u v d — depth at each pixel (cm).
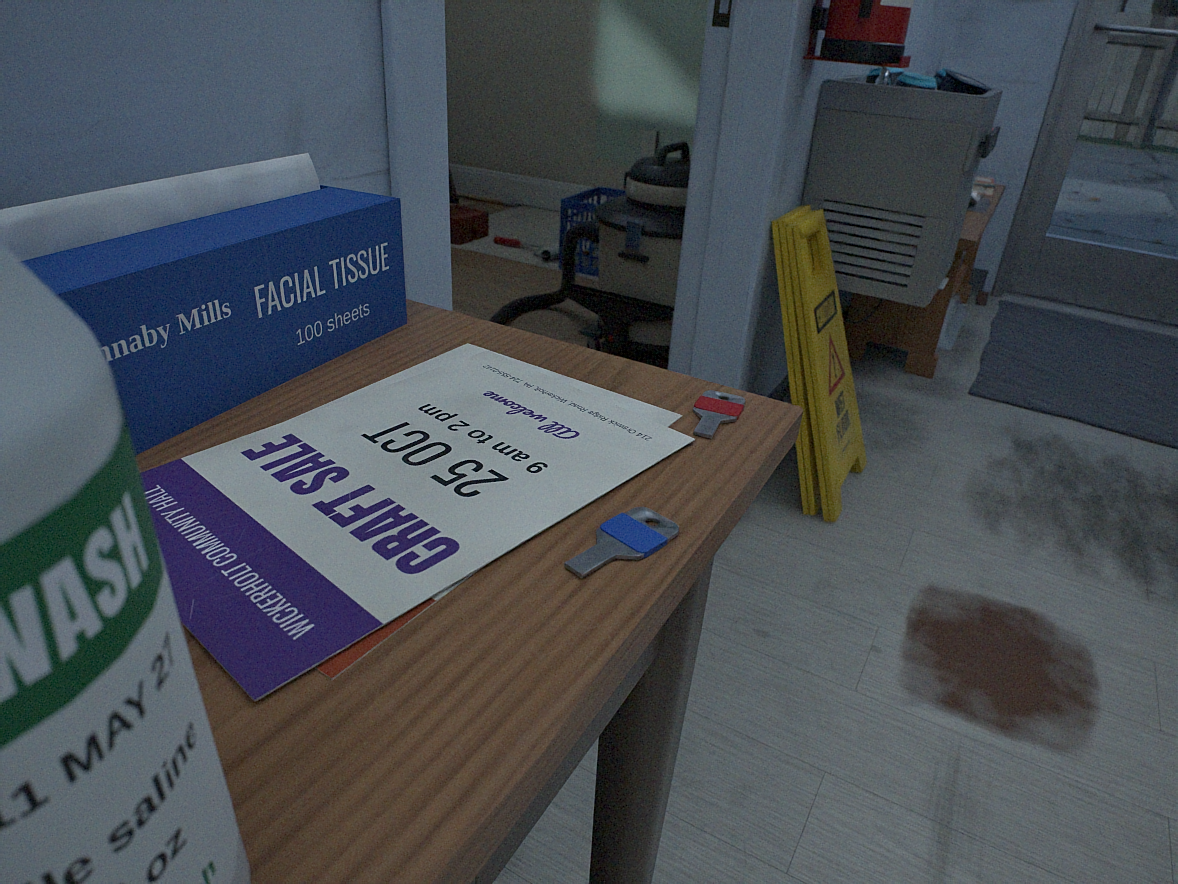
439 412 36.7
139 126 43.5
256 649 22.9
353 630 23.8
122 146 43.0
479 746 20.6
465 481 31.6
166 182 36.1
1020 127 289.2
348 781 19.5
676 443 35.3
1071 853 100.3
